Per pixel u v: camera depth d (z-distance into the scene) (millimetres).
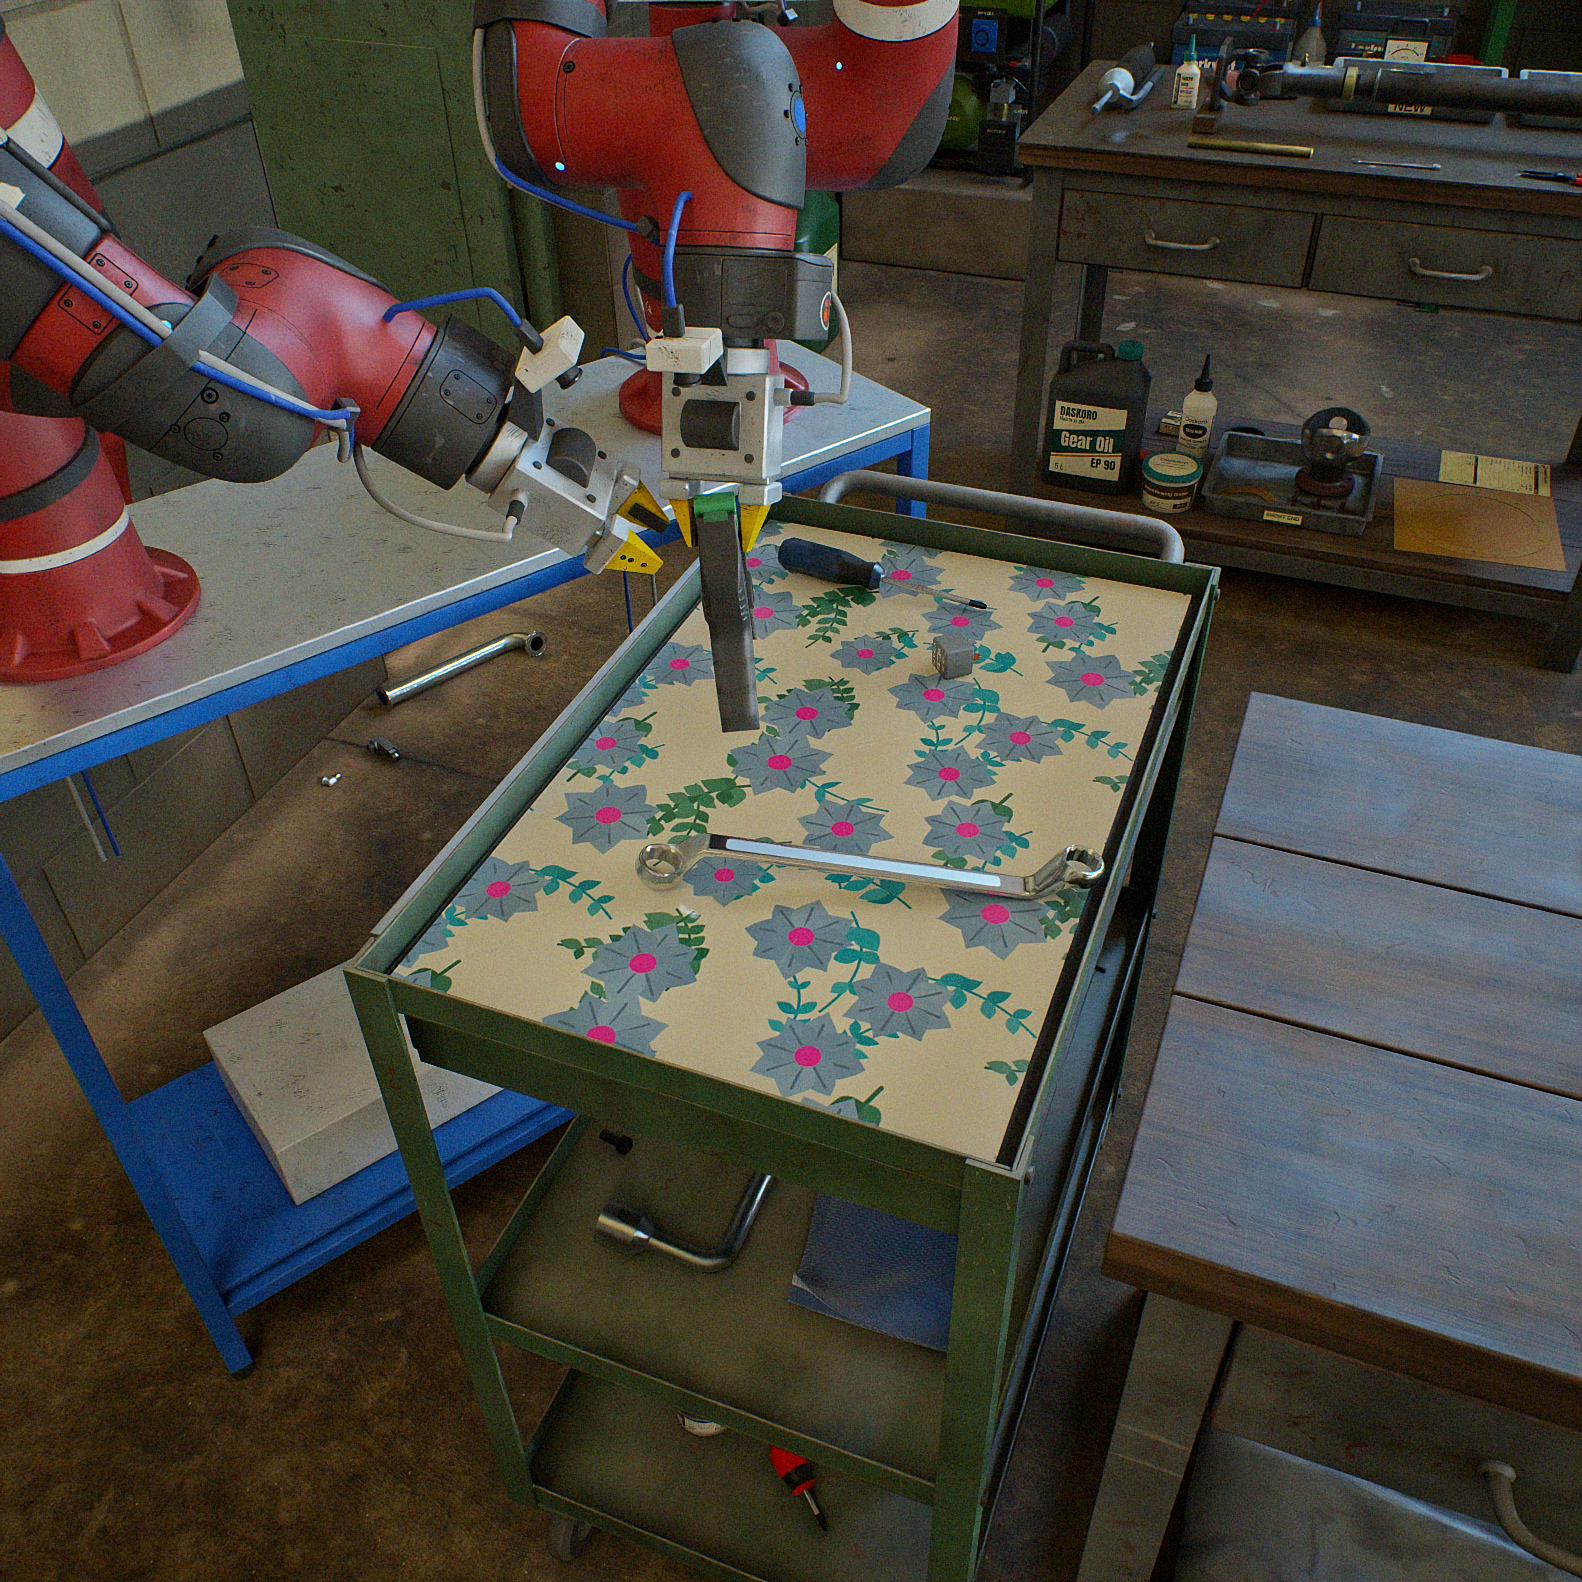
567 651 2787
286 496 1424
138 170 1924
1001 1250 842
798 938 978
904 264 4366
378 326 818
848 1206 1278
